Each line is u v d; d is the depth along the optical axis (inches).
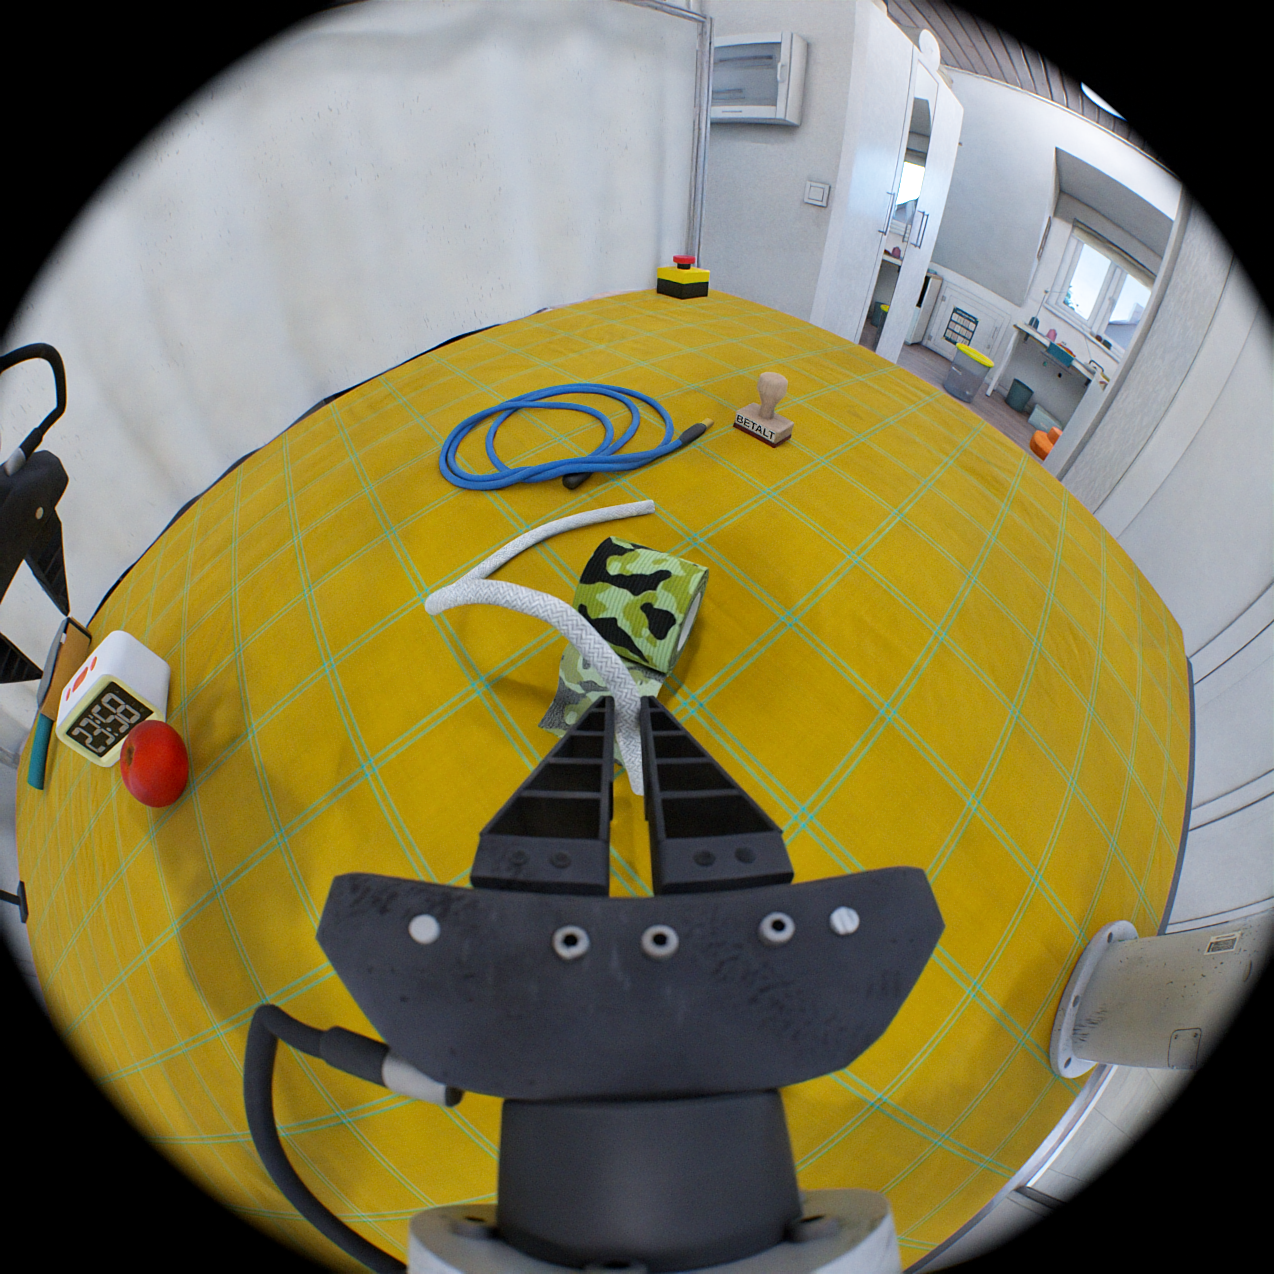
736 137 26.55
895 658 8.89
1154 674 8.41
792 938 2.34
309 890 5.92
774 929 2.33
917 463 13.17
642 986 2.06
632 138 13.39
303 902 5.75
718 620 9.35
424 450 12.99
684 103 11.68
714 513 11.10
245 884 5.63
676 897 2.76
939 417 15.75
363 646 8.92
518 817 4.04
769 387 11.39
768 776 7.59
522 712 8.22
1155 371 9.20
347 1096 3.39
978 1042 3.99
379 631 9.14
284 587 9.92
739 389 15.09
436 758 7.66
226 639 8.95
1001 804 6.92
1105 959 3.61
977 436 15.32
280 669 8.52
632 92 9.98
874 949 2.16
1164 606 10.45
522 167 12.58
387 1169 2.32
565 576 9.95
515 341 18.35
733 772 7.65
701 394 14.69
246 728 7.61
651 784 4.31
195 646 8.79
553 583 9.84
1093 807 6.41
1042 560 11.00
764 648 9.00
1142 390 11.58
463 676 8.59
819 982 1.99
